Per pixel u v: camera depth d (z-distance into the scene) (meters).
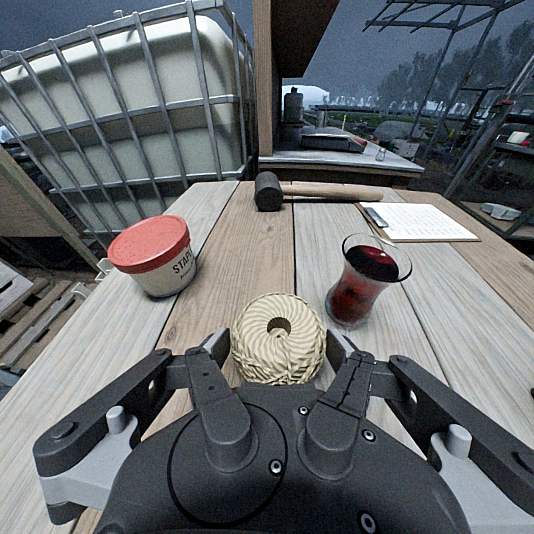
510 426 0.110
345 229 0.322
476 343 0.160
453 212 0.372
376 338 0.176
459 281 0.222
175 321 0.201
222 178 0.588
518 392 0.125
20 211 0.776
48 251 1.373
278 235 0.312
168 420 0.131
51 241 1.356
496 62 33.716
